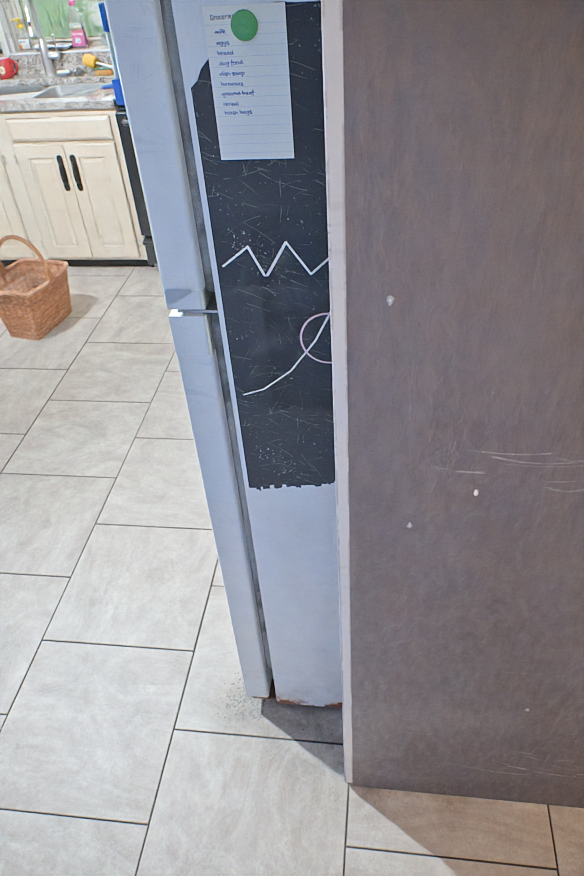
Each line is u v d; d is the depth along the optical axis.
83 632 2.013
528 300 0.765
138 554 2.233
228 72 0.813
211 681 1.866
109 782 1.674
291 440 1.181
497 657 1.219
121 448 2.655
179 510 2.376
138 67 0.823
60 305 3.380
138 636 1.991
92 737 1.764
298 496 1.270
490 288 0.761
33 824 1.609
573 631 1.144
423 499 0.986
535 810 1.567
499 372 0.831
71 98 3.253
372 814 1.581
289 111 0.833
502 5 0.589
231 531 1.357
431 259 0.747
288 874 1.498
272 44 0.788
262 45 0.790
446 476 0.952
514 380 0.836
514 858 1.495
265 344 1.059
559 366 0.816
